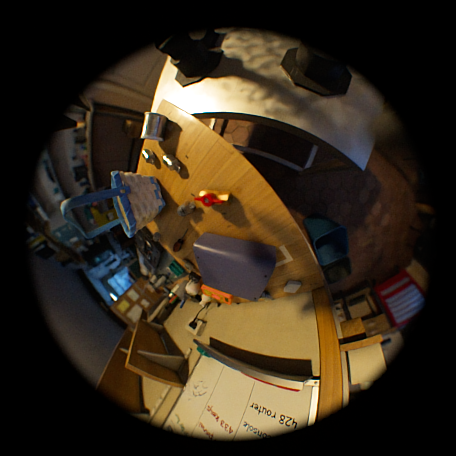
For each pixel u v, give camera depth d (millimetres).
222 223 218
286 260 206
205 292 392
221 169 160
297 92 83
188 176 187
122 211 219
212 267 216
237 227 209
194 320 403
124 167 1016
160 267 568
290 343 145
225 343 252
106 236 1583
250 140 643
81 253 858
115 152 685
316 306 178
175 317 666
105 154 567
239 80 99
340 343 75
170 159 154
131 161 1052
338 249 528
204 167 167
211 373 146
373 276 627
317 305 178
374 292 477
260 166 739
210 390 89
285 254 200
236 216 198
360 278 758
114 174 106
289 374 72
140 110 475
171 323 608
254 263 169
